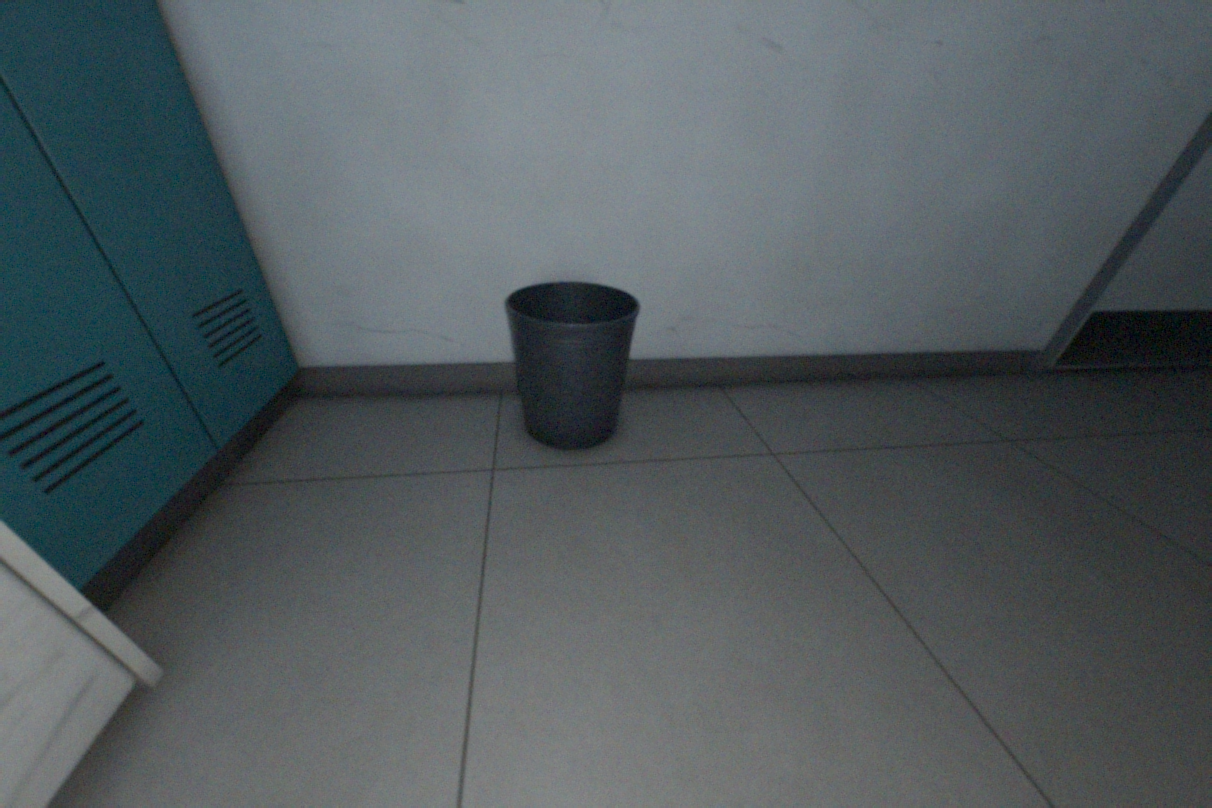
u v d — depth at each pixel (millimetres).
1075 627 579
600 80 749
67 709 374
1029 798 421
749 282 999
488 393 1056
